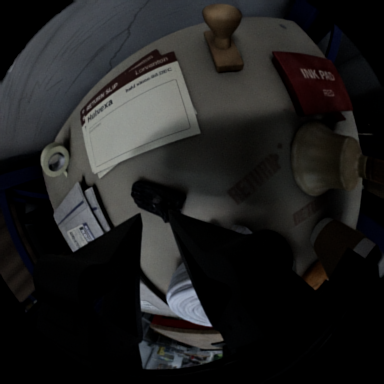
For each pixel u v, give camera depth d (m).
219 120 0.110
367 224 0.059
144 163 0.134
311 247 0.117
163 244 0.154
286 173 0.108
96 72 0.157
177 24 0.119
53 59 0.053
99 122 0.129
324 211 0.104
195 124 0.112
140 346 0.749
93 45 0.090
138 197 0.131
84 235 0.168
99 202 0.162
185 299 0.101
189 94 0.109
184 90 0.106
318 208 0.106
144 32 0.117
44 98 0.108
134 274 0.051
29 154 0.187
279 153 0.106
